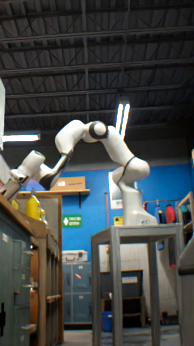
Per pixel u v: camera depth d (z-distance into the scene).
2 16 4.195
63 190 5.840
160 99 5.867
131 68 5.035
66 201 6.020
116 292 1.679
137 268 5.301
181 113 5.870
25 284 1.824
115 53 4.485
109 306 5.080
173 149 6.154
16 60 5.009
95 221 5.783
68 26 4.327
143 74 5.167
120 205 5.841
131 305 5.033
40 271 2.739
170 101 5.922
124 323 4.911
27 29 4.390
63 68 4.505
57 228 4.013
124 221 2.040
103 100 5.913
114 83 5.464
